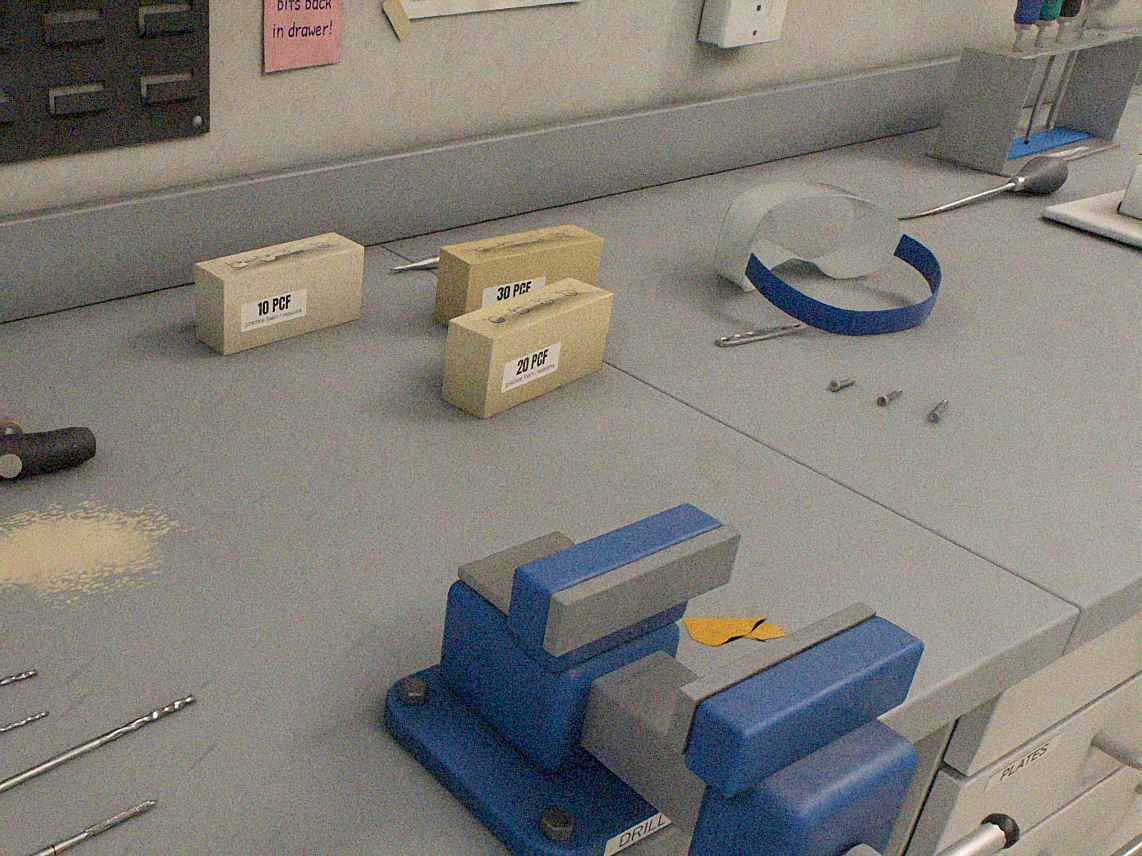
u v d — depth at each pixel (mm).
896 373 928
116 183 995
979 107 1358
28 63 908
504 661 539
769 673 440
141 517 740
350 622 656
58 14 909
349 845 524
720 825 452
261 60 1014
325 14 1023
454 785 545
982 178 1352
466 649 562
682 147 1301
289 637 644
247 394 880
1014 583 698
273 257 940
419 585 686
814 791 430
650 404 878
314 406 866
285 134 1058
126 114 967
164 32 945
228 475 784
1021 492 783
